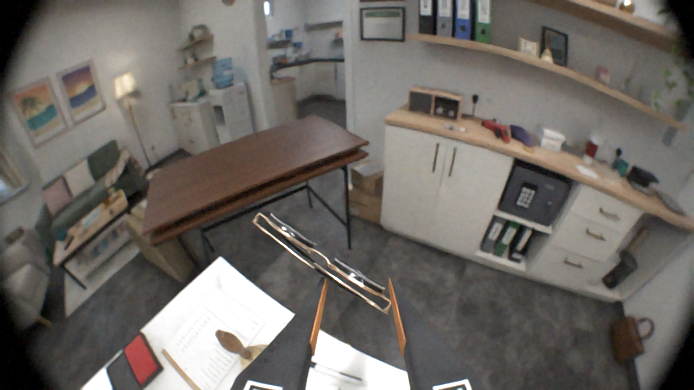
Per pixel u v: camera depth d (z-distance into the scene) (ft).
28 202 3.108
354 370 0.989
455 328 3.614
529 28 2.654
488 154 3.355
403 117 3.978
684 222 1.192
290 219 6.248
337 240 5.630
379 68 4.811
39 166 3.428
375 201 5.674
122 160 6.167
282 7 12.430
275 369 0.292
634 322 1.778
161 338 0.969
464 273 4.629
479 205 3.903
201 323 1.133
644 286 2.046
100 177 5.960
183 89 7.403
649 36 1.040
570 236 2.992
